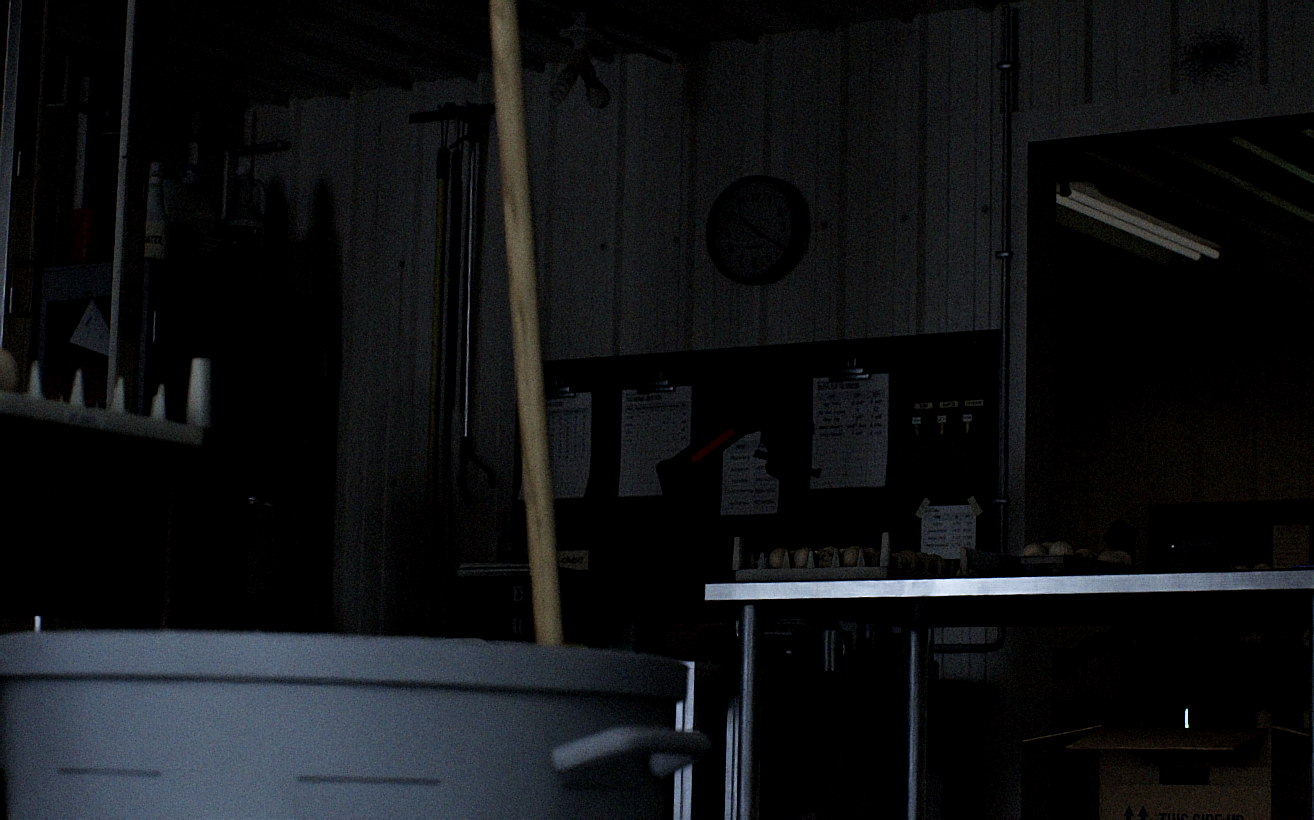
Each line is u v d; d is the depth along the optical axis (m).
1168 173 9.234
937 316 7.393
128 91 6.010
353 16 7.681
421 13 7.636
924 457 7.322
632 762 2.027
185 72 8.270
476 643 1.916
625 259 7.931
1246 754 4.910
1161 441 11.850
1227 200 9.623
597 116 8.036
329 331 8.367
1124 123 7.149
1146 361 11.916
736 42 7.823
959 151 7.416
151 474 2.417
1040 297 7.300
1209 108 7.031
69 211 8.138
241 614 2.500
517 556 7.824
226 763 1.896
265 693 1.895
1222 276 10.929
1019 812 7.075
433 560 8.088
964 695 6.985
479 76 8.256
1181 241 9.837
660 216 7.882
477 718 1.923
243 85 8.463
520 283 2.341
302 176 8.593
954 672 7.244
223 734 1.897
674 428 7.717
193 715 1.903
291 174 8.594
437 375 8.148
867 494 7.397
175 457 2.437
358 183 8.471
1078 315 11.978
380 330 8.362
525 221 2.341
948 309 7.378
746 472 7.595
